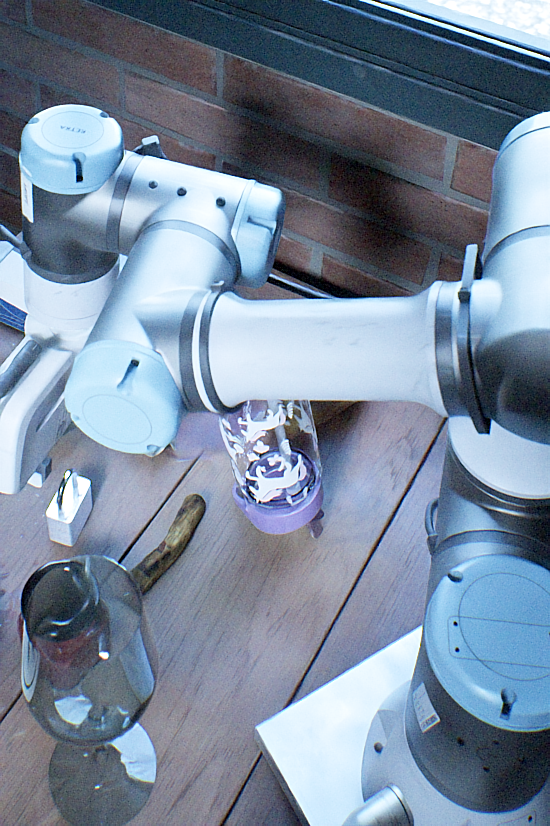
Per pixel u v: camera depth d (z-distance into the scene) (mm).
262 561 848
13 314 1027
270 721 738
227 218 626
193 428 947
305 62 1011
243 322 538
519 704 553
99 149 635
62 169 626
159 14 1083
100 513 879
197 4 1050
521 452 634
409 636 786
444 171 992
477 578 606
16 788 716
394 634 803
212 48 1073
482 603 594
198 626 806
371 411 965
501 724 559
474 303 491
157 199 634
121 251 651
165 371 538
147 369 533
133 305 563
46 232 656
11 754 733
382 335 506
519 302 477
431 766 625
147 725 749
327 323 520
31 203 651
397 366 501
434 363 487
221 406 540
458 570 610
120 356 536
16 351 705
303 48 1004
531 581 605
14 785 718
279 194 644
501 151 590
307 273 1165
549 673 564
